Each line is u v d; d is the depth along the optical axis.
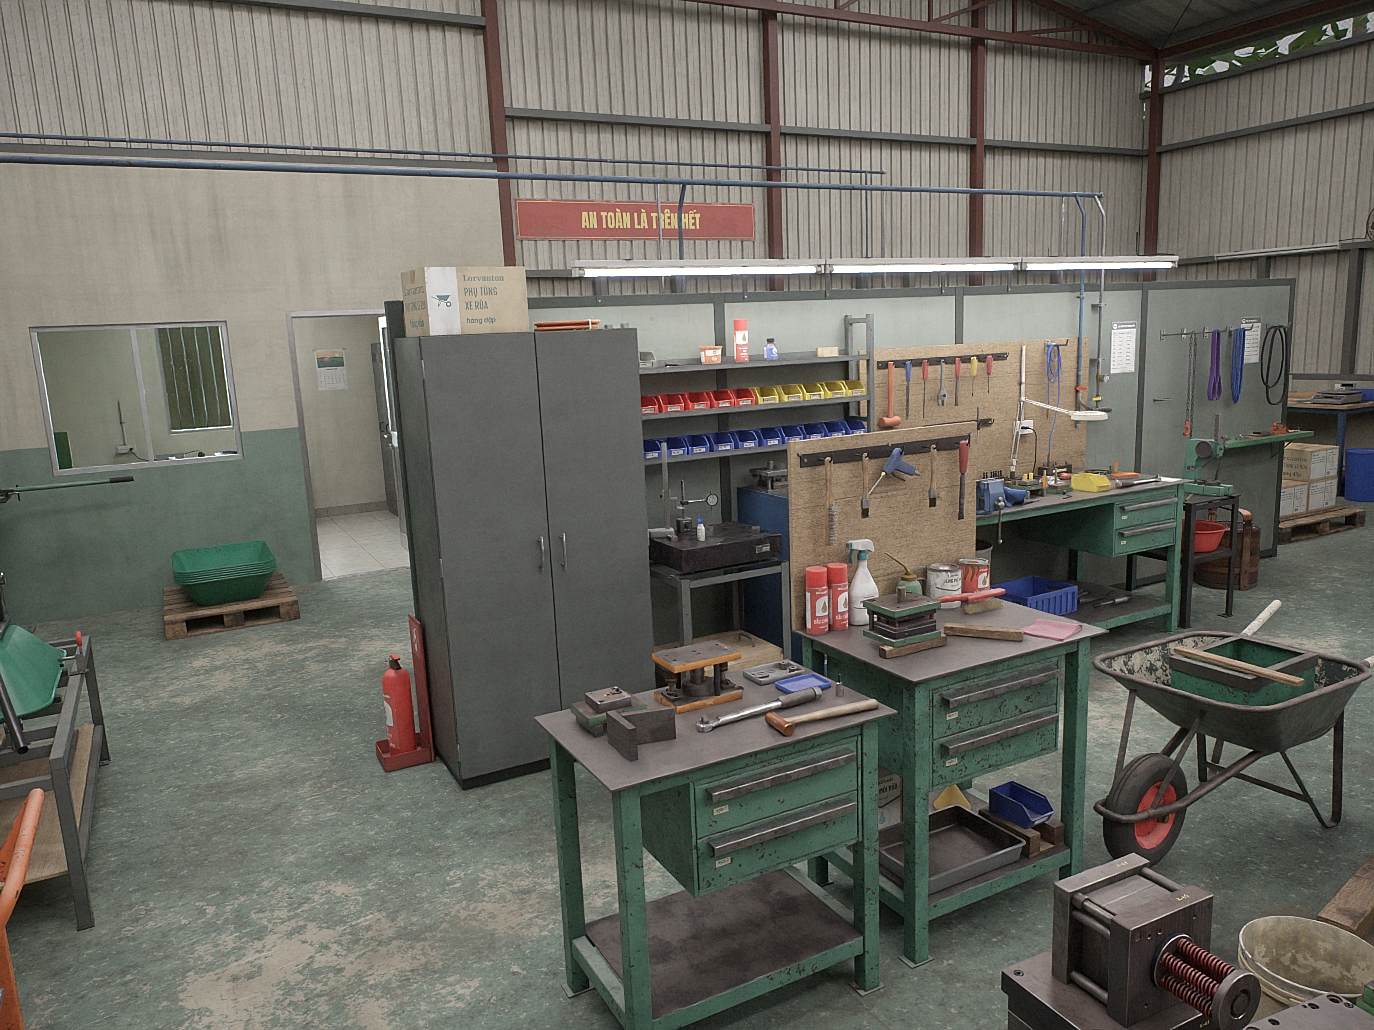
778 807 2.429
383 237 7.501
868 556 3.118
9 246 6.423
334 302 7.404
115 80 6.648
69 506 6.791
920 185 9.949
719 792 2.297
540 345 3.815
